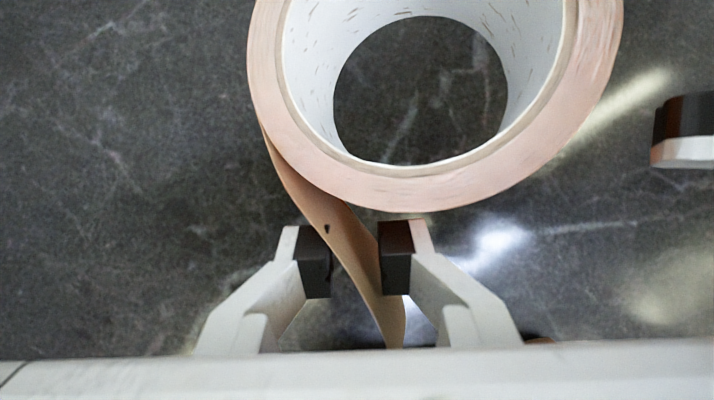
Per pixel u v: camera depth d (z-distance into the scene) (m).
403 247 0.083
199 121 0.222
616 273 0.216
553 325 0.215
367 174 0.084
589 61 0.072
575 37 0.073
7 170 0.221
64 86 0.224
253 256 0.218
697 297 0.215
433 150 0.220
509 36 0.109
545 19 0.084
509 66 0.118
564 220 0.218
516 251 0.217
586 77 0.072
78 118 0.223
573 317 0.215
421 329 0.215
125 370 0.051
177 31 0.225
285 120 0.091
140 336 0.216
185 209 0.220
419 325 0.215
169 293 0.217
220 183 0.220
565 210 0.218
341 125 0.222
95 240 0.219
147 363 0.053
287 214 0.219
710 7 0.224
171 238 0.219
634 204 0.218
